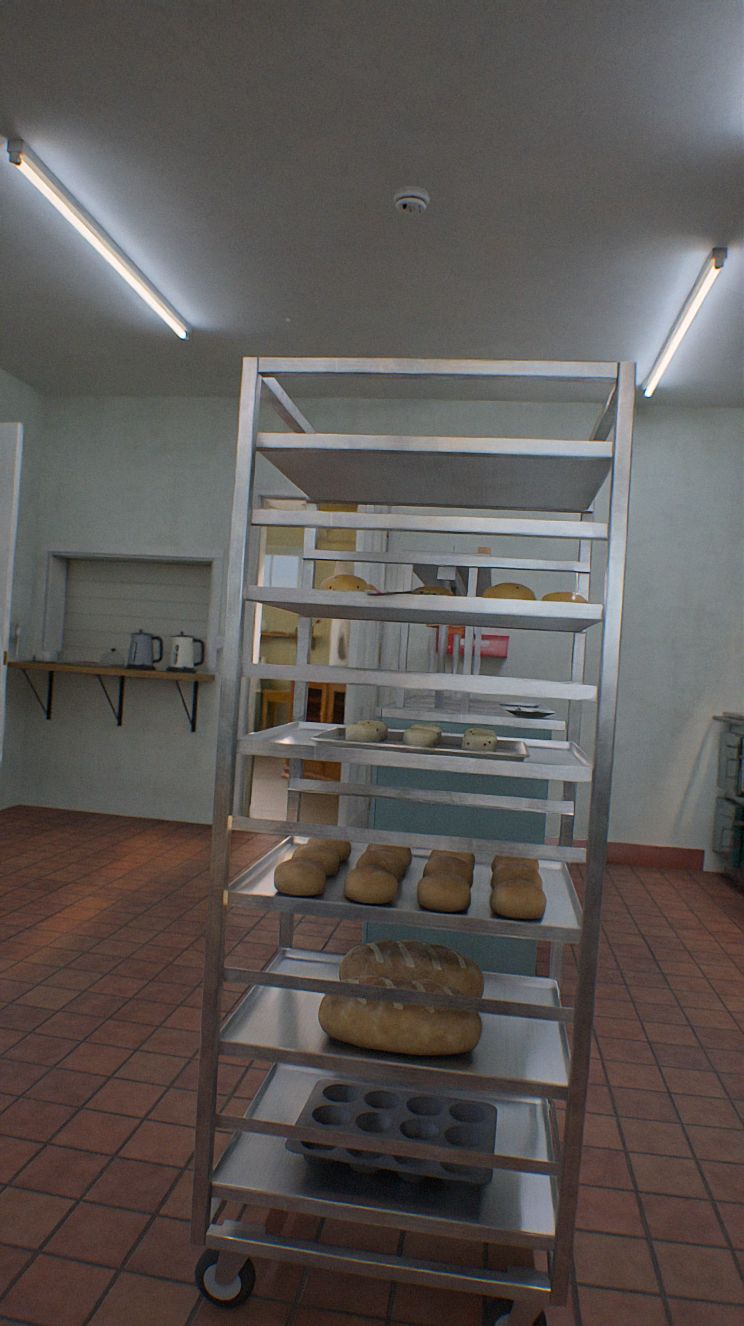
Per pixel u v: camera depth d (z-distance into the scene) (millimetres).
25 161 2589
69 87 2272
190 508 5148
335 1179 1359
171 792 5153
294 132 2440
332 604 1275
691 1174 1745
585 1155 1804
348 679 1270
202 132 2462
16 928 3017
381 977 1421
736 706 4652
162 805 5162
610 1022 2533
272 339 4128
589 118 2280
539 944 3242
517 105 2249
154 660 5023
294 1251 1251
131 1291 1319
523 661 4834
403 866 1469
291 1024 1411
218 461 5123
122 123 2433
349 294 3555
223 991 2594
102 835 4612
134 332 4132
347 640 10619
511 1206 1313
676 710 4702
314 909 1275
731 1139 1890
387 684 1261
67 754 5261
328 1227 1518
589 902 1189
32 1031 2220
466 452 1247
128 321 3993
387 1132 1456
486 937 2544
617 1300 1363
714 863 4663
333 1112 1533
